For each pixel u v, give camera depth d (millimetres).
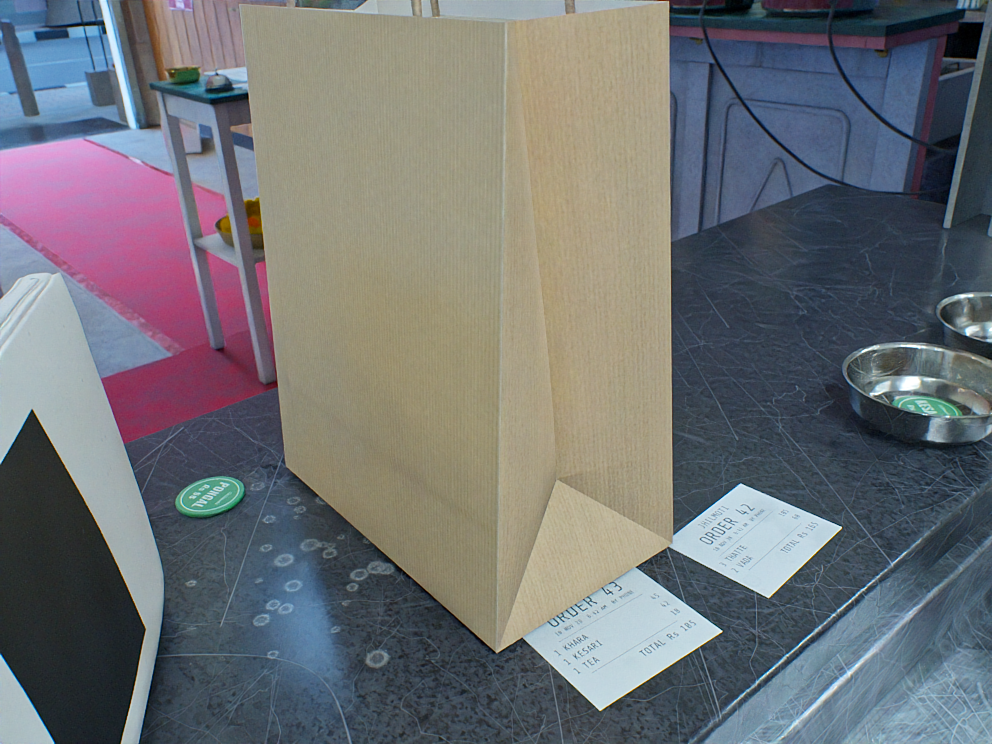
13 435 291
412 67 322
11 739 242
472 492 361
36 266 4072
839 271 771
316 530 468
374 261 376
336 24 355
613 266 361
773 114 1969
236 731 352
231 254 2797
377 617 407
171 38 6500
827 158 1905
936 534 449
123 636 334
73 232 4516
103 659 311
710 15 1836
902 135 1603
